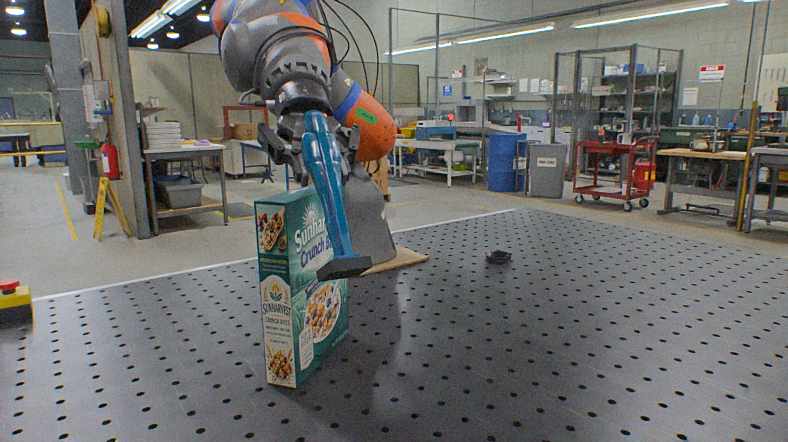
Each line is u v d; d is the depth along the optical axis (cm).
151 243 482.5
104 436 66.3
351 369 82.8
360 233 134.5
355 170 140.0
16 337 95.7
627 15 788.4
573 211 609.3
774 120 685.2
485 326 98.5
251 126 926.3
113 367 84.2
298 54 68.3
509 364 83.9
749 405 71.6
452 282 123.6
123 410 72.1
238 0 92.0
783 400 73.2
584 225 181.2
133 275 389.1
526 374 80.7
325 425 68.2
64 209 654.8
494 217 195.9
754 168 485.7
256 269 135.2
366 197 134.9
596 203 658.0
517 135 734.1
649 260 139.4
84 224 566.7
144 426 68.3
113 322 102.2
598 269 132.2
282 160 58.9
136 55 962.0
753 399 73.1
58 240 497.3
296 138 59.7
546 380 78.8
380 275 129.3
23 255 446.4
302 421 69.1
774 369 81.3
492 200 686.8
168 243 481.9
